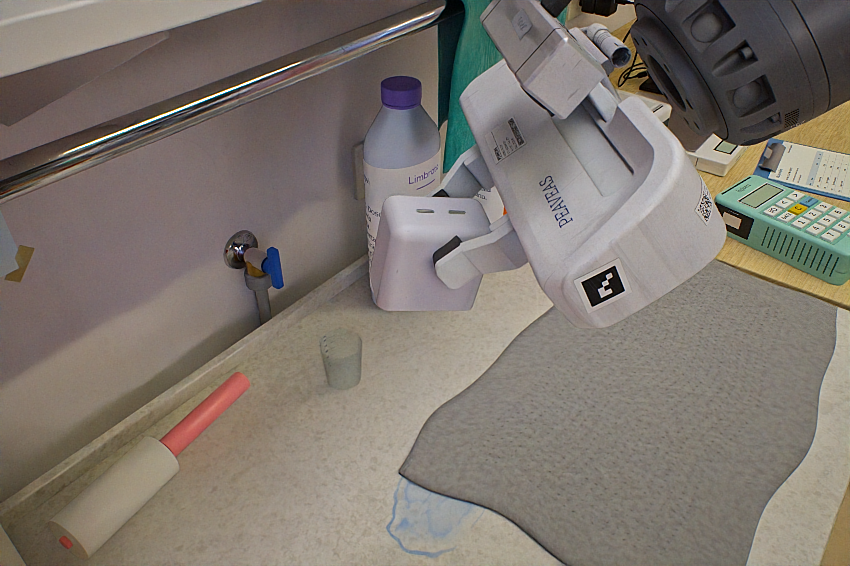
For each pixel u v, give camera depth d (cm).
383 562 58.7
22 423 66.0
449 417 70.6
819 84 28.7
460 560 58.9
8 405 64.1
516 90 37.9
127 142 37.2
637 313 83.8
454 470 65.5
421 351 79.0
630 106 28.9
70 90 44.0
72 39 28.4
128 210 66.2
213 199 73.9
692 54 29.1
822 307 84.7
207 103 40.4
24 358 63.5
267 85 43.3
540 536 60.1
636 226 25.9
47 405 67.4
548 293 27.7
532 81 27.5
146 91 63.0
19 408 65.1
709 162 110.8
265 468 66.2
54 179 34.9
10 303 60.5
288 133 79.0
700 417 71.0
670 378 75.3
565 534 60.3
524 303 85.8
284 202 82.7
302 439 69.0
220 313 81.2
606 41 37.7
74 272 64.2
